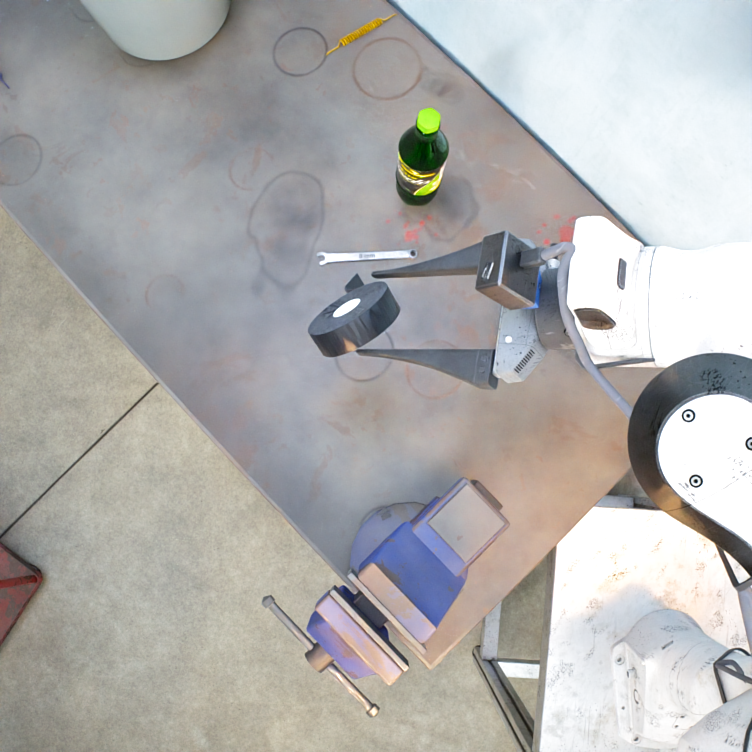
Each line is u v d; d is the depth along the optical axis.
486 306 0.994
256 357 0.984
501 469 0.971
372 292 0.632
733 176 0.754
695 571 1.094
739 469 0.358
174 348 0.985
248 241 1.001
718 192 0.796
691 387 0.376
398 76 1.029
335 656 0.837
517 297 0.480
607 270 0.447
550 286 0.514
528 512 0.965
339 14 1.040
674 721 0.976
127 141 1.016
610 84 0.805
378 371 0.984
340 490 0.966
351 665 0.820
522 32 0.860
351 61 1.031
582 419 0.979
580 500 0.967
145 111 1.021
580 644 1.081
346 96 1.025
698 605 1.088
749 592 0.366
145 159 1.013
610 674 1.076
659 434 0.382
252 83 1.027
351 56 1.032
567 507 0.966
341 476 0.968
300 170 1.013
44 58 1.030
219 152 1.015
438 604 0.814
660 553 1.097
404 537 0.846
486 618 1.651
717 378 0.372
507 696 1.385
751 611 0.367
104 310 0.990
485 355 0.549
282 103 1.024
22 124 1.019
